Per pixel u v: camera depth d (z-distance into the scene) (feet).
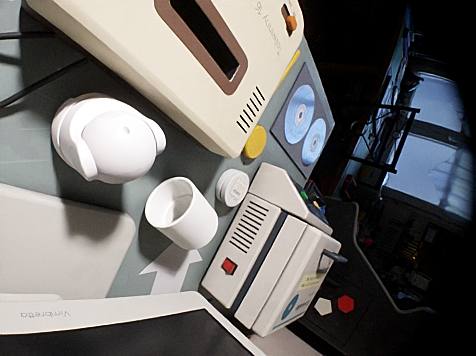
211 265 1.479
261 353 0.820
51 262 0.768
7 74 0.559
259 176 1.448
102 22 0.476
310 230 1.188
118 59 0.545
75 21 0.453
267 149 1.501
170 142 0.987
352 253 2.364
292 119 1.543
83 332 0.571
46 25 0.544
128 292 1.135
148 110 0.871
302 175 2.018
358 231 3.505
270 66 0.887
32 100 0.622
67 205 0.746
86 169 0.526
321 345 2.680
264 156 1.507
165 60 0.604
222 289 1.387
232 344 0.812
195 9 0.626
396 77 5.352
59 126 0.619
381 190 5.751
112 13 0.481
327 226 1.617
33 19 0.550
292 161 1.796
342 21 7.621
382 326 1.991
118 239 0.921
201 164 1.155
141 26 0.532
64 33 0.542
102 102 0.617
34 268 0.734
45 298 0.782
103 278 0.938
